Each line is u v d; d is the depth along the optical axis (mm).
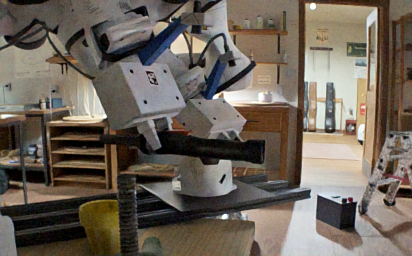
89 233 836
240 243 929
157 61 913
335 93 9172
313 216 3624
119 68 548
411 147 3175
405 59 4204
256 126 4012
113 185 4416
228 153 587
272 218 3579
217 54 1086
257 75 4547
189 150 601
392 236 3112
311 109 8938
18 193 4245
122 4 591
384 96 4323
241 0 4394
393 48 4163
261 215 3658
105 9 577
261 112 3974
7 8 930
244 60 1110
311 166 5705
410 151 3185
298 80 4462
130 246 672
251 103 3960
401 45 3813
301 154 4646
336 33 8874
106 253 848
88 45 607
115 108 564
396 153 4054
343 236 3144
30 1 906
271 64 4358
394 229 3263
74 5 592
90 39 590
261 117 3985
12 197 4091
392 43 4167
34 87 5062
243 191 1215
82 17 591
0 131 5085
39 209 1089
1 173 4252
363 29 8738
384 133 4408
